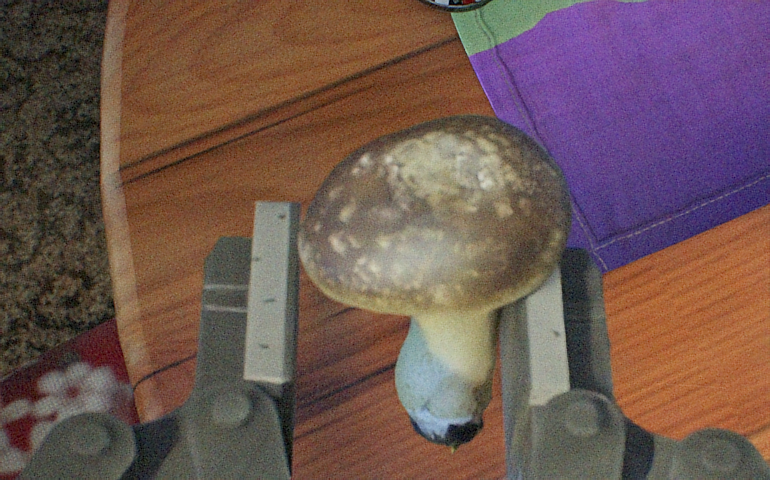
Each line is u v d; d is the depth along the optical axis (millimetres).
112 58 668
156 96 663
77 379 900
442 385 302
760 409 643
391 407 631
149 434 261
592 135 672
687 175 670
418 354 302
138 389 629
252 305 273
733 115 680
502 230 269
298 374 632
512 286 271
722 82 684
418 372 303
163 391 626
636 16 690
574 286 286
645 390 641
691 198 667
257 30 676
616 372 643
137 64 667
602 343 279
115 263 643
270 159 659
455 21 683
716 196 668
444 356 299
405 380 306
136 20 673
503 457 628
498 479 626
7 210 1776
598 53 684
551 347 272
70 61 1836
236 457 254
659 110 678
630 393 640
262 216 285
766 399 644
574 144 670
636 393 641
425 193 271
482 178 272
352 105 669
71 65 1834
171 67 668
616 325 649
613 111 676
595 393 266
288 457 277
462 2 680
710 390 643
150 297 637
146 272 640
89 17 1854
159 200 650
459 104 673
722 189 669
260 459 254
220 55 671
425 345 300
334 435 626
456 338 295
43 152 1800
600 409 264
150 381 627
